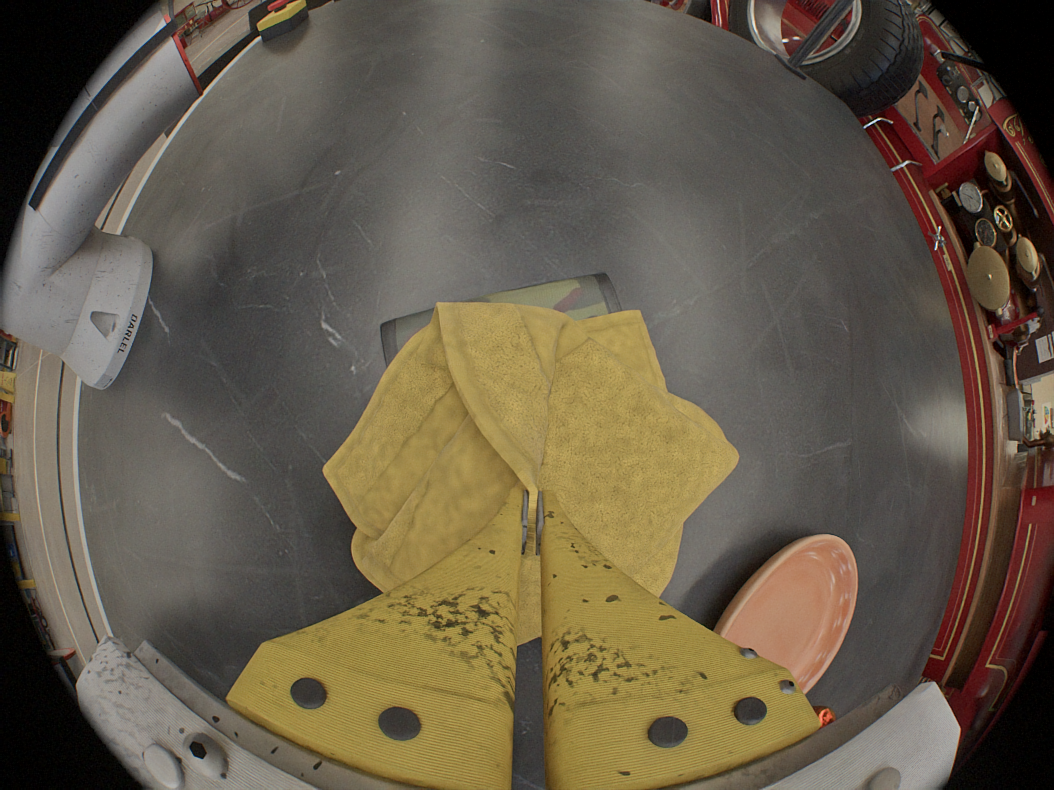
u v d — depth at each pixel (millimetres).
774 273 234
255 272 179
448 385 156
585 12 282
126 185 844
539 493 96
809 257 247
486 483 128
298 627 153
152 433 149
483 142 215
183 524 146
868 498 223
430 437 156
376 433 165
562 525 77
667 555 173
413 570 127
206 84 419
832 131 330
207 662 127
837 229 267
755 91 298
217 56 368
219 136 186
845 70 387
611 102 241
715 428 178
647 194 226
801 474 213
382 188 199
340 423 177
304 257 186
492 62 234
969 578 334
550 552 67
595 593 53
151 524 138
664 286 215
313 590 160
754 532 201
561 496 155
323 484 171
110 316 120
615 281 210
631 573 164
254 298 177
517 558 65
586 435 155
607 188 222
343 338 183
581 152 224
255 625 146
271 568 157
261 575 154
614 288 210
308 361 178
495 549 64
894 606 218
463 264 199
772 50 649
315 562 163
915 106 341
